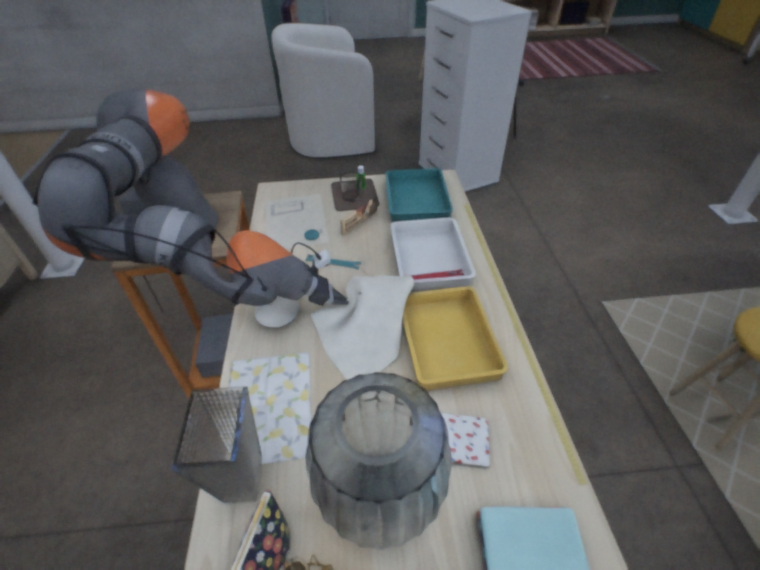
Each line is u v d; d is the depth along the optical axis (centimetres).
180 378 174.8
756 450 172.2
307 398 104.1
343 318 118.5
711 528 153.2
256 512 73.3
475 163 299.1
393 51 539.5
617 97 422.7
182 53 367.7
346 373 108.9
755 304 227.2
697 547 149.1
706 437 176.5
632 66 480.0
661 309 226.5
